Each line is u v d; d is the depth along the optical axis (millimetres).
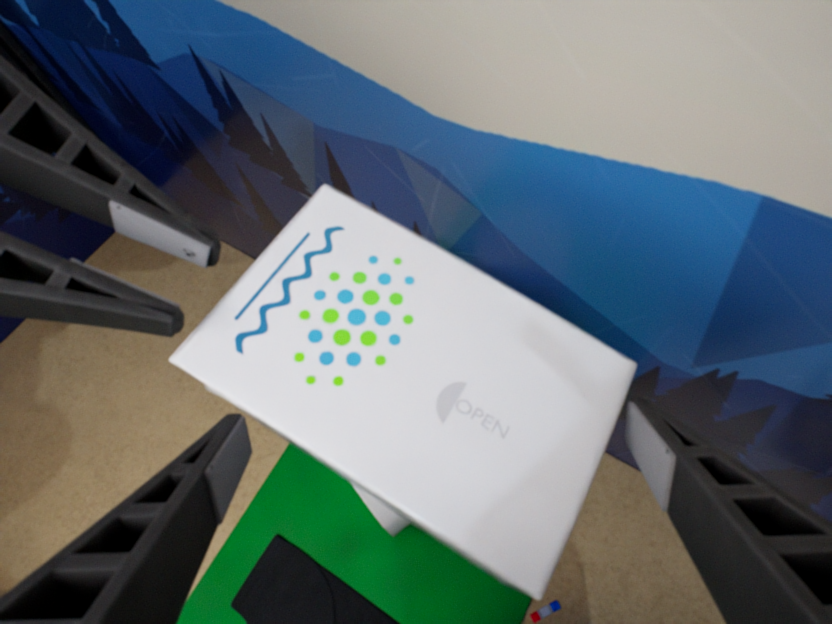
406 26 285
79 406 784
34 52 672
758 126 219
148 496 107
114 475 723
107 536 98
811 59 189
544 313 136
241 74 424
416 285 136
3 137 113
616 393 129
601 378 131
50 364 828
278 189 574
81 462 739
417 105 332
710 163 246
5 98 127
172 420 752
